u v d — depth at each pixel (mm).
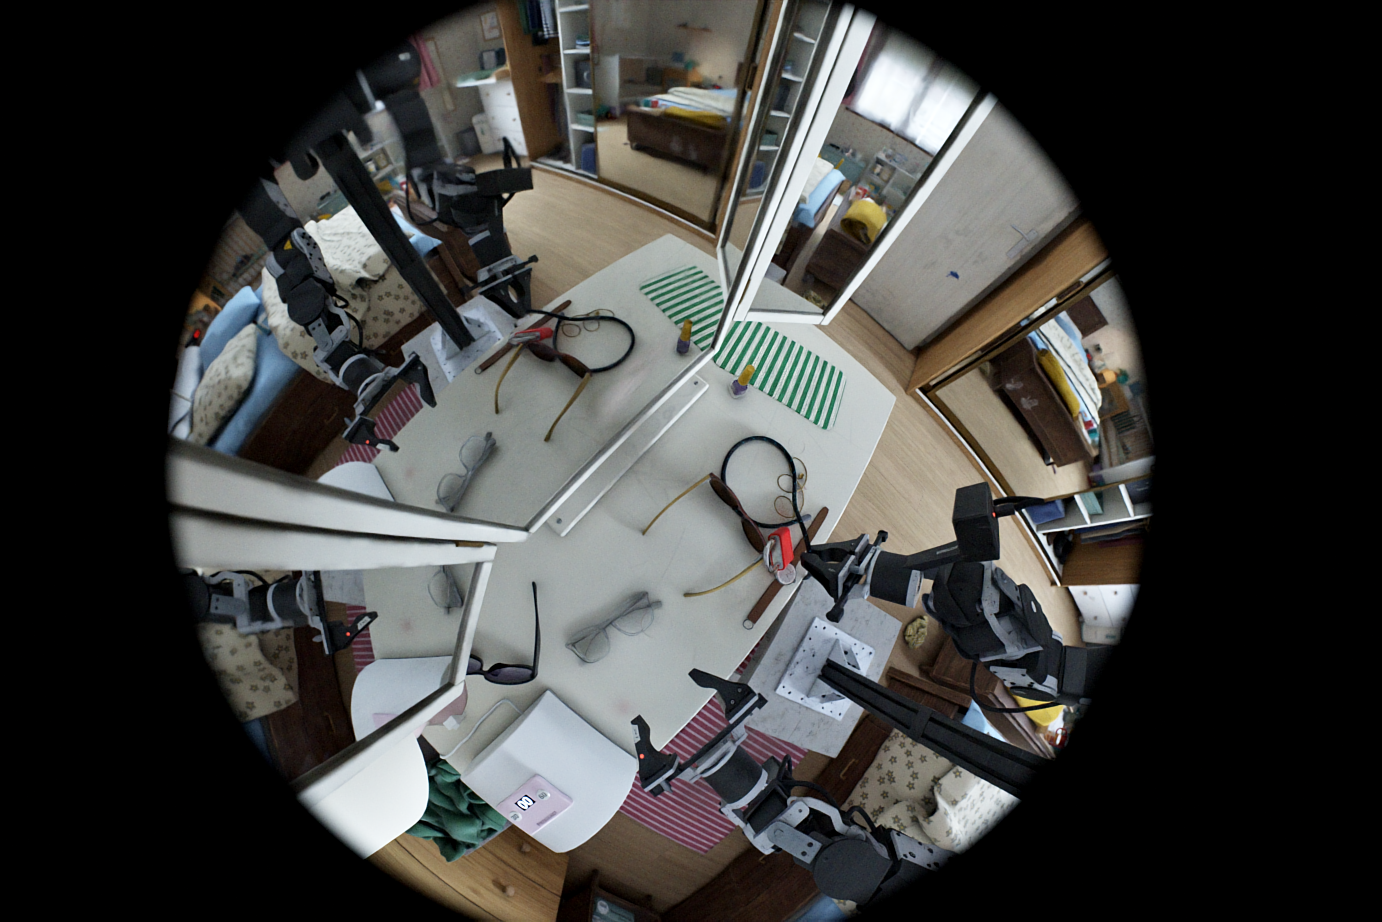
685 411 464
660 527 406
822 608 638
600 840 690
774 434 465
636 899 565
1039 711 472
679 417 459
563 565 379
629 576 383
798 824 155
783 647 604
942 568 213
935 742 242
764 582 393
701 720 908
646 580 383
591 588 373
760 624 374
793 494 417
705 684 277
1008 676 158
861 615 636
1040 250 647
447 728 263
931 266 1122
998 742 160
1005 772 125
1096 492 813
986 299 1033
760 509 425
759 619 376
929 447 1382
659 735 316
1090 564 909
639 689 336
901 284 1339
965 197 735
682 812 763
